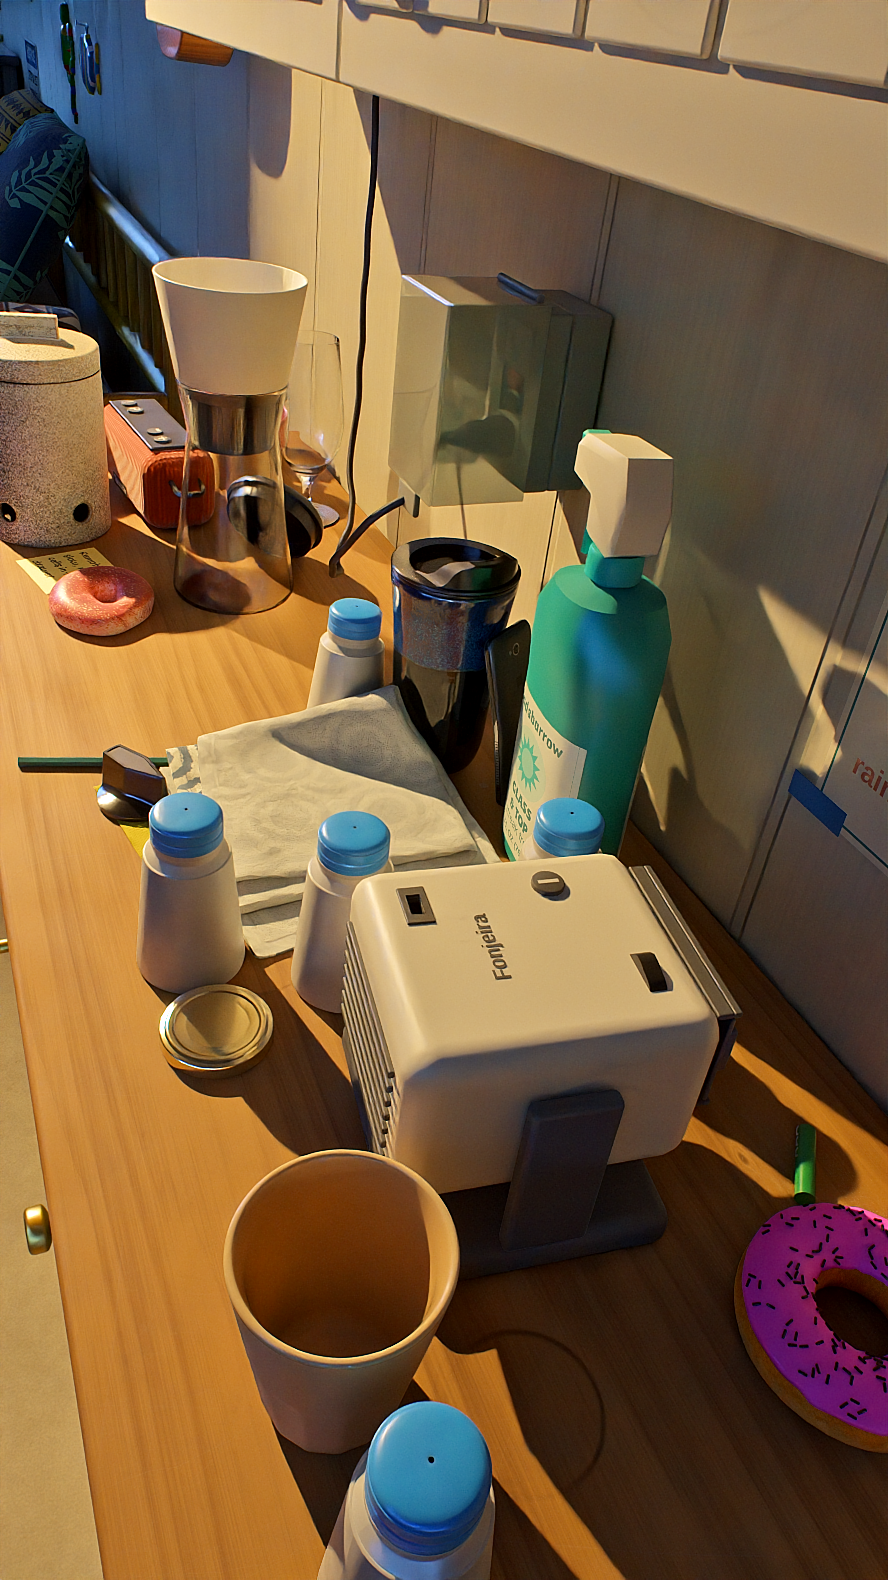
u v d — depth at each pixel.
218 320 0.836
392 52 0.546
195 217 1.745
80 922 0.656
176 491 1.071
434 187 0.952
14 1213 1.189
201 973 0.613
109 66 2.207
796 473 0.600
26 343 0.985
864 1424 0.437
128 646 0.926
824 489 0.583
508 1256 0.491
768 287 0.598
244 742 0.790
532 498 0.875
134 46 1.966
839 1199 0.554
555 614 0.625
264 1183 0.414
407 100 0.539
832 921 0.628
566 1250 0.500
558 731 0.647
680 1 0.341
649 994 0.464
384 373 1.120
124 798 0.743
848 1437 0.442
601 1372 0.471
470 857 0.731
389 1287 0.449
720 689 0.690
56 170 2.155
